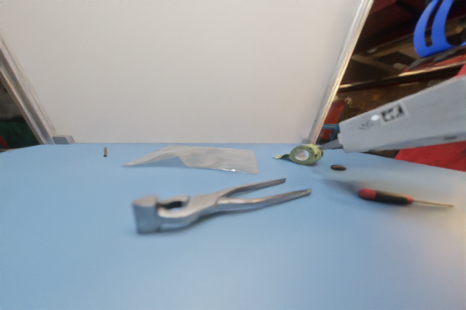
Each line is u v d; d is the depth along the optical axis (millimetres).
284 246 103
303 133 681
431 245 112
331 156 433
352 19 491
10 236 98
